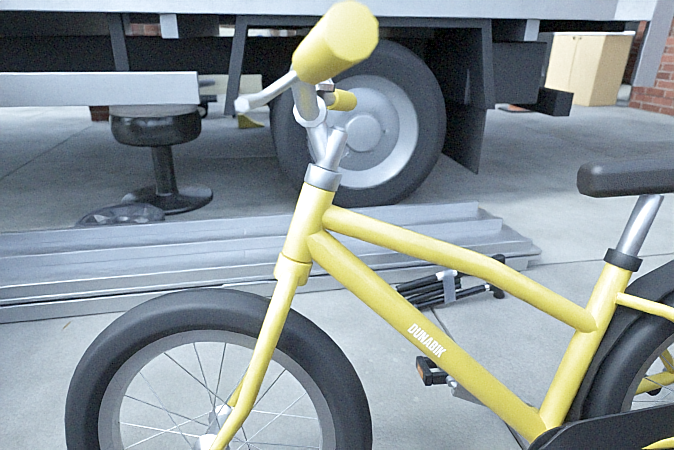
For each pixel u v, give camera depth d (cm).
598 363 56.4
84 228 137.1
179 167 237.7
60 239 136.5
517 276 53.9
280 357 53.1
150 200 182.0
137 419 82.9
